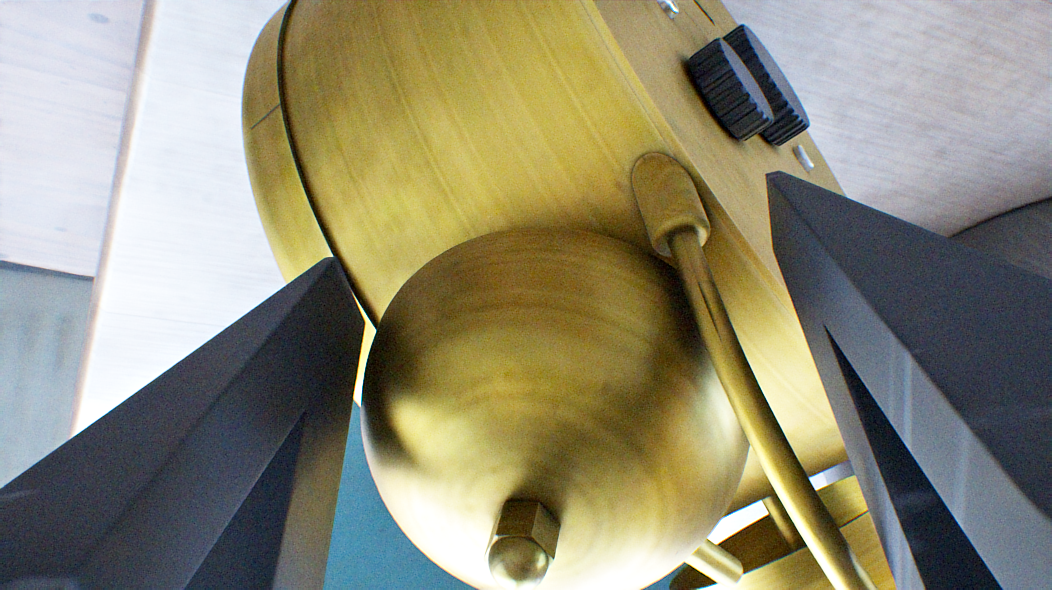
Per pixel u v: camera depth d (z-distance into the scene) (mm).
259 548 89
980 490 55
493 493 91
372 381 100
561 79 105
